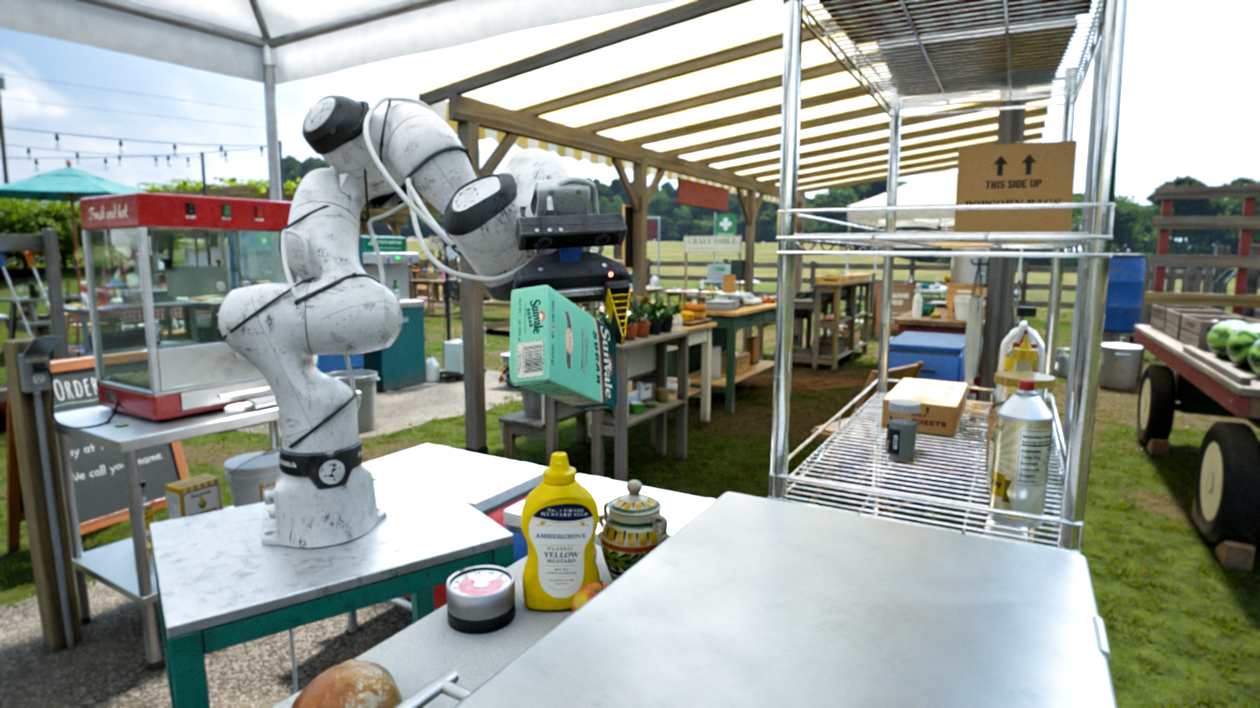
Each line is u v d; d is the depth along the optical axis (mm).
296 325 962
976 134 6794
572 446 4737
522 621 799
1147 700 1991
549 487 808
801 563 694
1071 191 976
